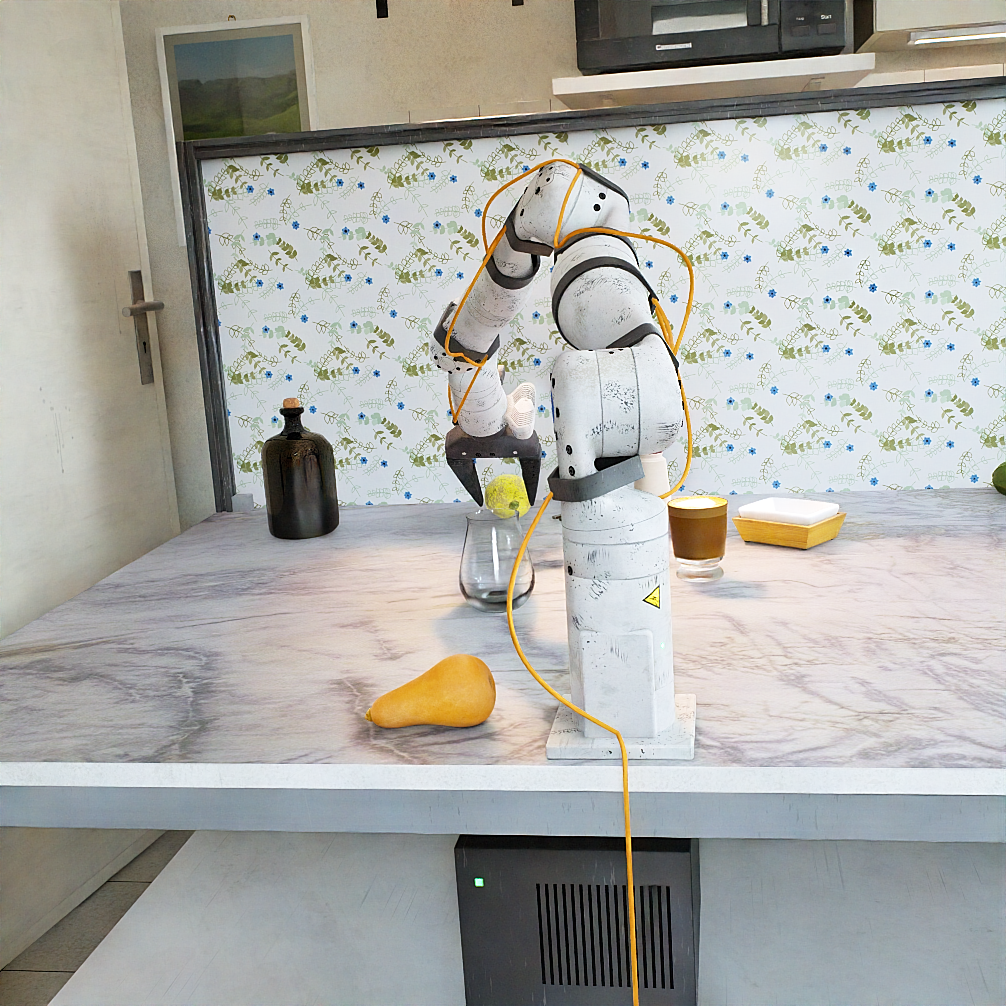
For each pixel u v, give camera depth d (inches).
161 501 102.95
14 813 47.90
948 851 74.06
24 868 87.24
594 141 80.72
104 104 95.70
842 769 42.08
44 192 89.15
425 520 82.17
